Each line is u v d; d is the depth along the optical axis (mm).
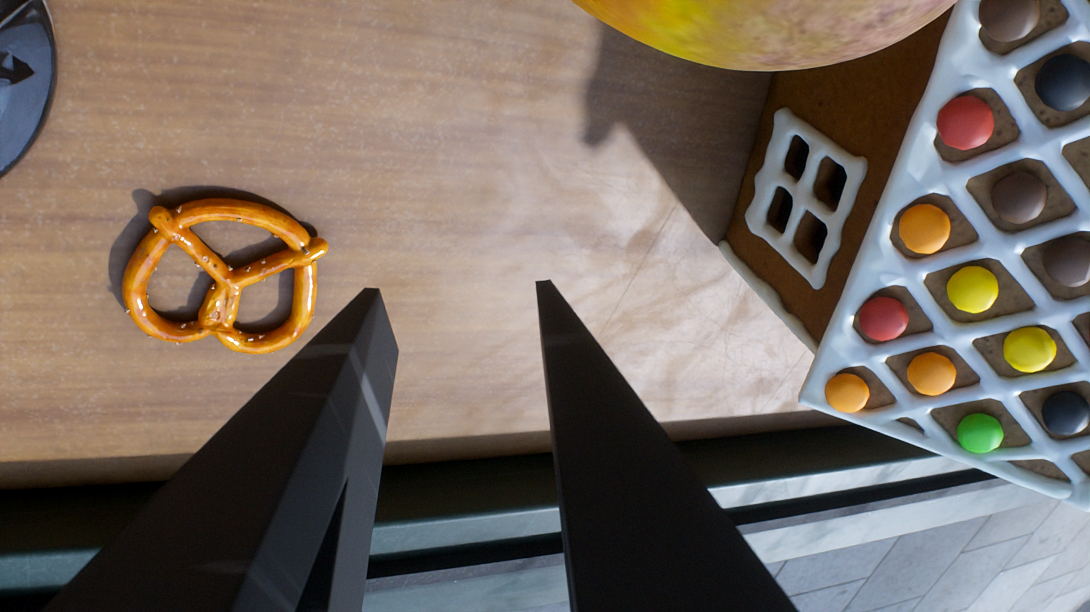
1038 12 155
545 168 235
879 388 223
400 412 275
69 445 234
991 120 171
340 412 69
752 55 132
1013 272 188
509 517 292
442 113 212
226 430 64
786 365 337
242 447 62
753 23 121
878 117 204
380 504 276
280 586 58
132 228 201
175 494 59
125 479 250
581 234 255
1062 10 155
